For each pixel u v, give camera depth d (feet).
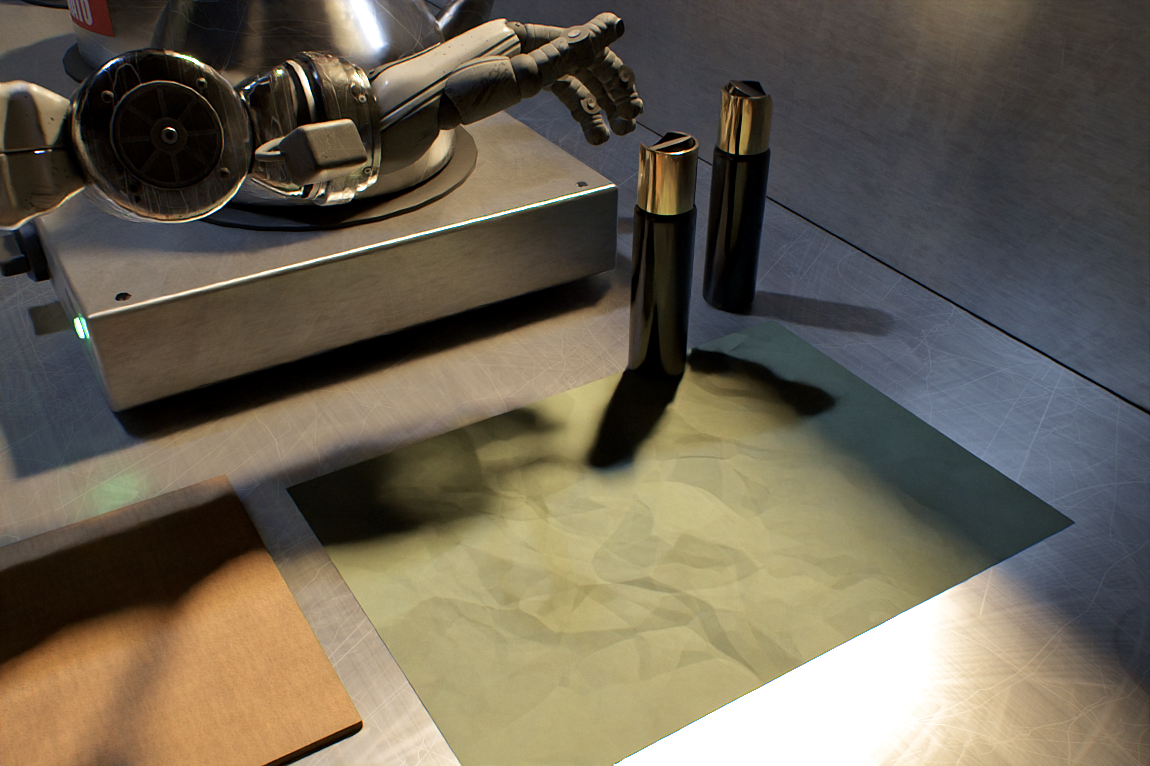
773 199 2.625
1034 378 2.008
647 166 1.780
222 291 1.842
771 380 1.996
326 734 1.348
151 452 1.816
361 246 1.951
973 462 1.806
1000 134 2.015
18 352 2.058
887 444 1.844
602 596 1.553
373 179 1.645
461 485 1.750
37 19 2.993
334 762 1.330
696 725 1.376
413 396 1.950
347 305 1.979
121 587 1.549
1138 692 1.426
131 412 1.907
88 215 2.041
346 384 1.980
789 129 2.494
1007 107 1.987
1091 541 1.656
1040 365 2.043
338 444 1.836
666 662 1.456
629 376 2.004
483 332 2.126
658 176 1.776
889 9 2.152
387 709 1.393
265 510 1.700
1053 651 1.480
